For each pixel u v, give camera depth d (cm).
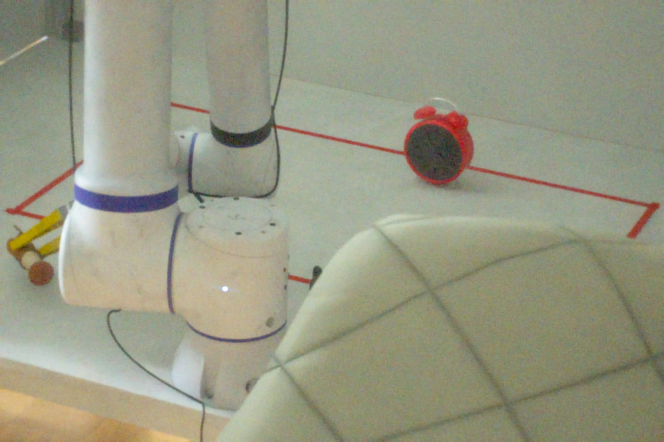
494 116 411.2
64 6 444.0
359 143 398.0
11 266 345.8
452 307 83.6
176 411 307.0
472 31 405.6
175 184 300.7
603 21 392.6
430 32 409.7
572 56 398.4
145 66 291.0
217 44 302.2
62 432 465.6
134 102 292.2
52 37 446.2
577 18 394.7
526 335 81.7
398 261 87.2
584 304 82.8
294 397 81.6
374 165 388.6
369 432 78.8
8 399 478.1
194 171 320.5
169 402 306.9
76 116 406.2
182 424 308.9
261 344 303.5
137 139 294.2
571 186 382.5
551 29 398.0
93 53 291.6
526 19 399.5
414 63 414.2
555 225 90.0
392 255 87.7
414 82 416.0
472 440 78.1
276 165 321.3
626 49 392.9
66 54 437.1
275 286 301.0
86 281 300.5
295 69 427.0
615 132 401.1
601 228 366.3
